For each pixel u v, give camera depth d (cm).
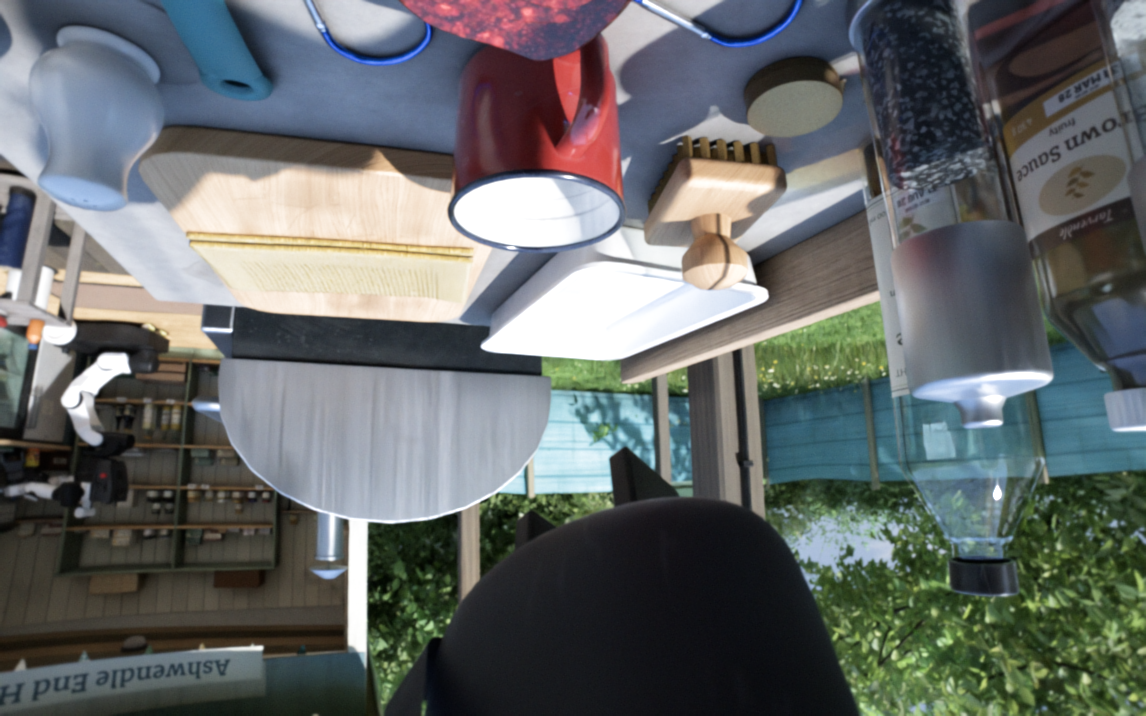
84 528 406.2
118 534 416.0
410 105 30.6
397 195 36.8
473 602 9.3
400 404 79.6
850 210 43.8
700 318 60.1
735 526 8.4
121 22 23.4
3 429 335.1
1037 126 24.5
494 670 7.6
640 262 46.1
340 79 28.1
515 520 901.5
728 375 72.9
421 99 30.1
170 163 31.2
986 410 18.8
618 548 8.2
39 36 24.1
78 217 41.2
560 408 889.9
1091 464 583.9
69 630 414.7
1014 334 17.5
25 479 379.9
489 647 8.0
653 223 39.5
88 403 376.5
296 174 33.4
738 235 40.3
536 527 12.6
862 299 44.0
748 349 75.0
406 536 840.2
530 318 72.7
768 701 6.0
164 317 373.0
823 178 39.0
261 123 31.2
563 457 877.3
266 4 22.9
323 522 170.2
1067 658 572.3
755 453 72.3
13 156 33.1
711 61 27.5
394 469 77.6
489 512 880.0
